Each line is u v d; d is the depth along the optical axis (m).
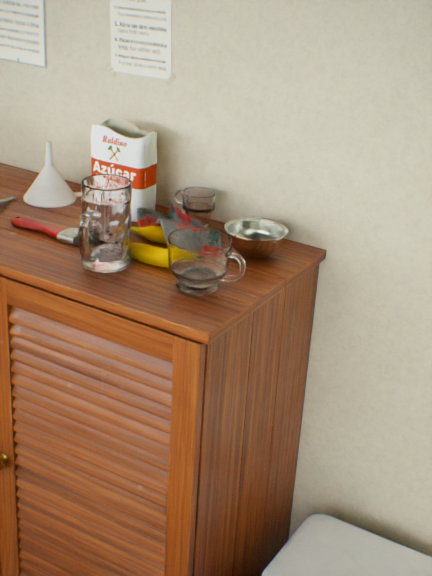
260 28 1.689
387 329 1.766
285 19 1.657
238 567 1.845
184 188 1.900
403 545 1.921
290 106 1.711
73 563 1.801
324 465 1.957
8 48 2.010
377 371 1.809
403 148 1.625
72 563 1.803
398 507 1.894
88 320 1.549
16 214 1.844
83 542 1.768
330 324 1.828
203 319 1.471
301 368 1.858
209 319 1.473
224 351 1.518
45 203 1.890
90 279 1.584
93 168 1.846
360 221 1.717
